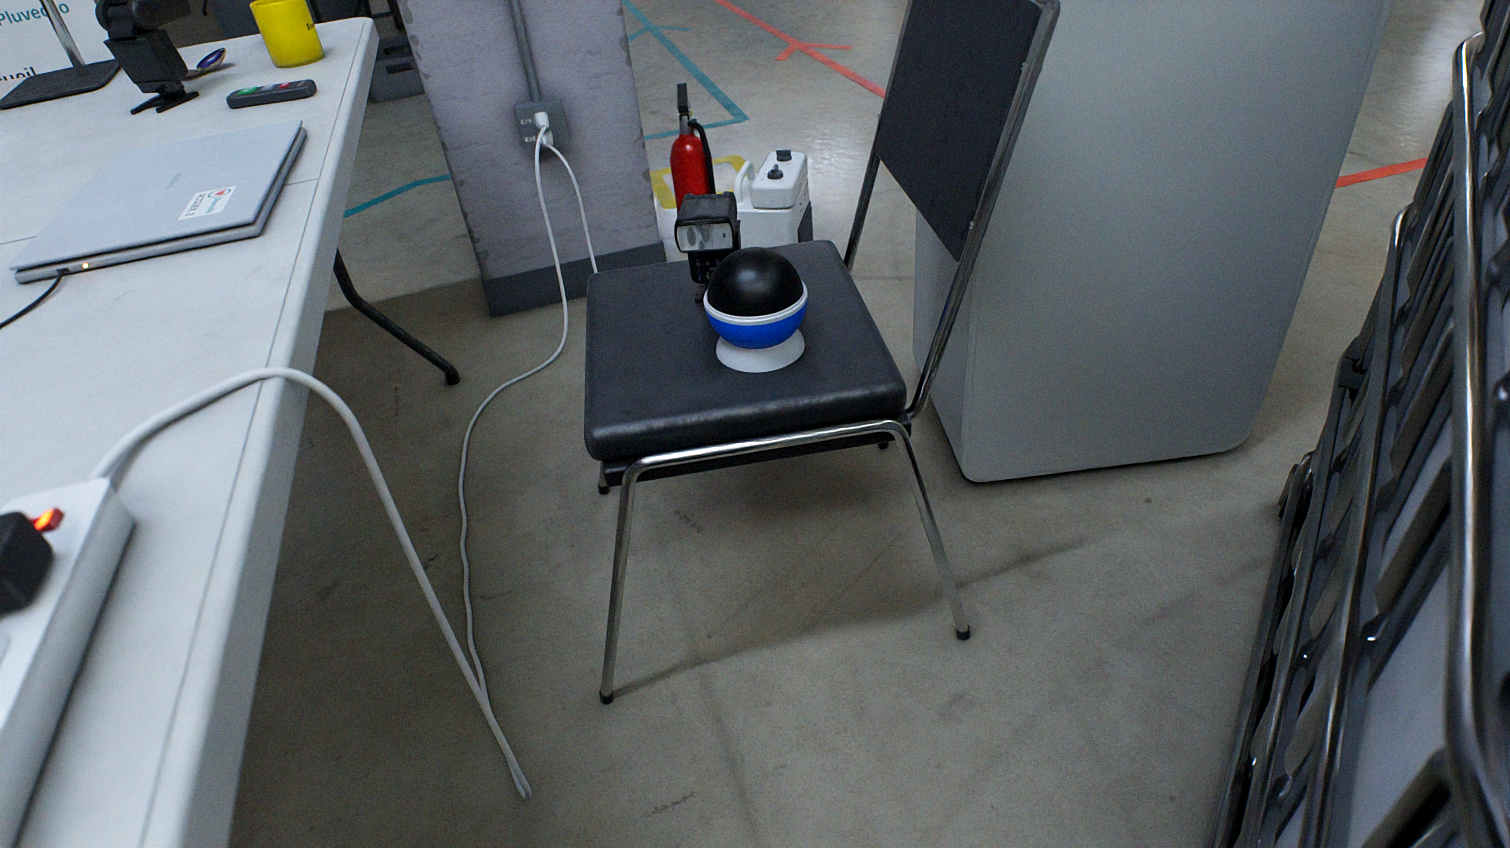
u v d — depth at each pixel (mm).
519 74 1841
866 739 1143
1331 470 999
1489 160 752
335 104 1132
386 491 698
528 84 1845
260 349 627
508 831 1083
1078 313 1299
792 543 1441
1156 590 1293
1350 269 1976
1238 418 1456
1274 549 1334
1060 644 1233
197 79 1327
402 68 4088
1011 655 1226
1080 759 1091
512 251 2063
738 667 1253
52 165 1043
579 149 1972
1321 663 859
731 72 3649
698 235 1069
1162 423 1448
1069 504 1454
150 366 622
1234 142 1149
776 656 1262
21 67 2319
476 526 1540
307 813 1124
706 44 4058
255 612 456
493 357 1990
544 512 1555
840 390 998
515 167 1952
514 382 1896
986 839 1022
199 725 374
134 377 612
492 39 1786
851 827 1050
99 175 925
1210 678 1165
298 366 638
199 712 379
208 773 367
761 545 1443
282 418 576
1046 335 1319
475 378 1926
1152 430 1456
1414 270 854
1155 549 1358
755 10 4536
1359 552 636
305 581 1467
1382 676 574
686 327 1136
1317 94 1116
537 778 1139
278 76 1288
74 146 1100
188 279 736
